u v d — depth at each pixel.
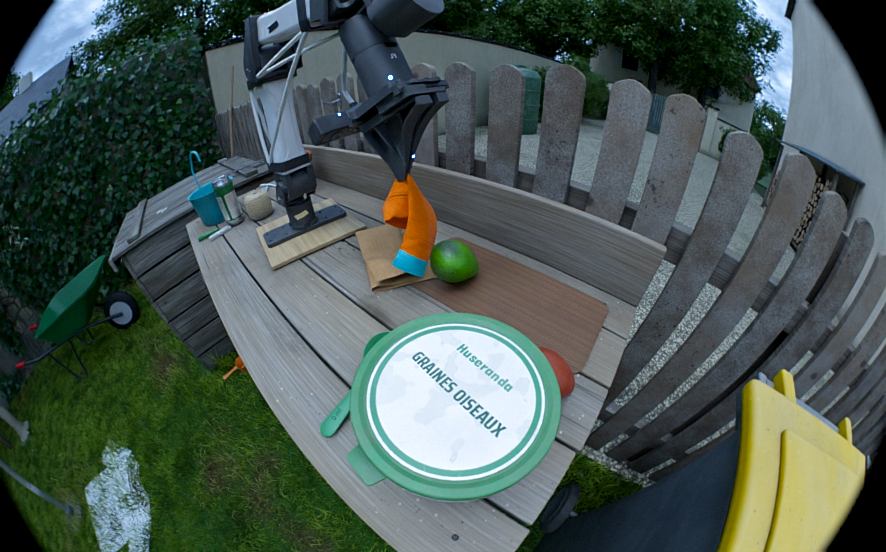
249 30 0.271
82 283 1.079
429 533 0.202
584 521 0.473
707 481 0.183
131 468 0.668
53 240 0.936
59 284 1.090
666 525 0.200
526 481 0.236
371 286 0.454
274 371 0.343
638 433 0.666
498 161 0.566
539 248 0.490
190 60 1.501
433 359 0.187
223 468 0.834
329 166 0.813
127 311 1.332
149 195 1.754
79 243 1.281
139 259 0.737
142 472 0.680
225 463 0.853
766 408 0.143
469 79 0.489
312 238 0.573
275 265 0.507
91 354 1.119
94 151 1.068
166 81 1.389
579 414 0.287
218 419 1.007
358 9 0.211
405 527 0.207
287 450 0.943
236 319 0.416
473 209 0.545
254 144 1.505
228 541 0.594
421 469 0.132
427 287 0.458
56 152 0.693
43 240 0.820
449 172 0.538
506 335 0.200
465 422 0.152
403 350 0.193
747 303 0.316
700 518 0.148
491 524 0.206
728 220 0.297
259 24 0.270
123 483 0.584
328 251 0.554
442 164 0.697
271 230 0.595
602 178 0.437
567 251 0.453
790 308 0.237
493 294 0.441
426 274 0.476
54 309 0.835
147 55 1.088
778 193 0.202
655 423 0.602
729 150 0.244
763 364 0.318
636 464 0.730
